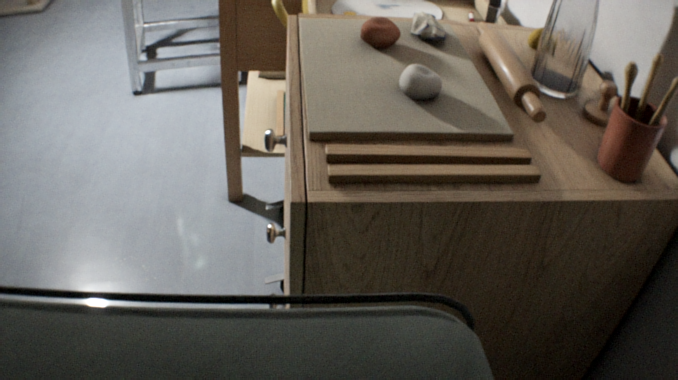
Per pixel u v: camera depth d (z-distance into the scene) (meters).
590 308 0.762
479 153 0.648
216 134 2.017
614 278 0.722
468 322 0.356
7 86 2.202
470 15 1.232
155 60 2.133
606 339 0.828
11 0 2.883
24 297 1.380
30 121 2.008
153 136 1.983
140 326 0.299
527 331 0.778
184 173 1.839
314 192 0.593
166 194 1.754
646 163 0.635
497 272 0.682
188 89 2.241
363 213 0.598
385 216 0.603
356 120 0.680
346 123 0.673
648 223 0.657
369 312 0.329
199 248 1.593
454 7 1.290
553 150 0.688
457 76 0.786
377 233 0.619
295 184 0.604
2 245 1.512
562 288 0.721
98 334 0.290
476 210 0.610
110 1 2.940
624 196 0.629
